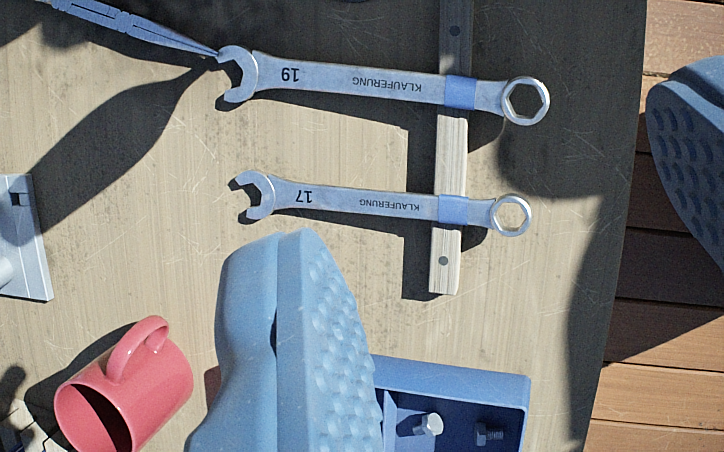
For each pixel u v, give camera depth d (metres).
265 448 0.052
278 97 0.447
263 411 0.056
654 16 1.048
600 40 0.373
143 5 0.457
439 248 0.428
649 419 1.261
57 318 0.575
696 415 1.226
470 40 0.385
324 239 0.467
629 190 0.394
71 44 0.486
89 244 0.536
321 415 0.057
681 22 1.035
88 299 0.555
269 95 0.448
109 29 0.471
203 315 0.519
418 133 0.425
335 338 0.071
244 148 0.465
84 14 0.459
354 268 0.466
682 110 0.068
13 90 0.517
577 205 0.407
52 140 0.518
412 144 0.428
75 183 0.522
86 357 0.578
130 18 0.448
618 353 1.243
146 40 0.449
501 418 0.462
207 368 0.534
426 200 0.416
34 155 0.529
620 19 0.366
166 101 0.474
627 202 0.396
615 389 1.266
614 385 1.265
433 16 0.400
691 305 1.180
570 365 0.438
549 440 0.460
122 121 0.490
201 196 0.488
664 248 1.157
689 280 1.158
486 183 0.421
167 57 0.463
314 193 0.446
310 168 0.455
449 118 0.402
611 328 1.233
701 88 0.068
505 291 0.438
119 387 0.462
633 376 1.247
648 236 1.161
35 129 0.520
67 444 0.569
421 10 0.401
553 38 0.382
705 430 1.226
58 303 0.569
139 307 0.538
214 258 0.500
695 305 1.179
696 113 0.065
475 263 0.438
